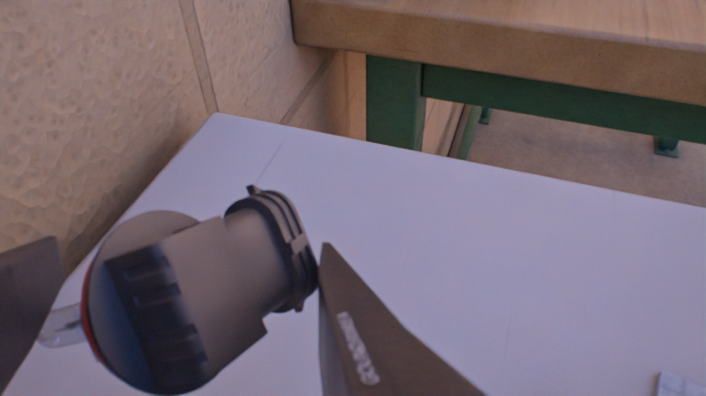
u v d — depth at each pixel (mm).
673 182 1453
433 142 1187
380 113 407
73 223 201
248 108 315
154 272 80
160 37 226
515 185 204
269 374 153
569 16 299
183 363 82
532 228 189
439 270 177
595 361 152
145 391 85
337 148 223
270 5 314
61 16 176
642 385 147
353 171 213
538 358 154
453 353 155
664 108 339
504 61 313
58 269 109
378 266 179
